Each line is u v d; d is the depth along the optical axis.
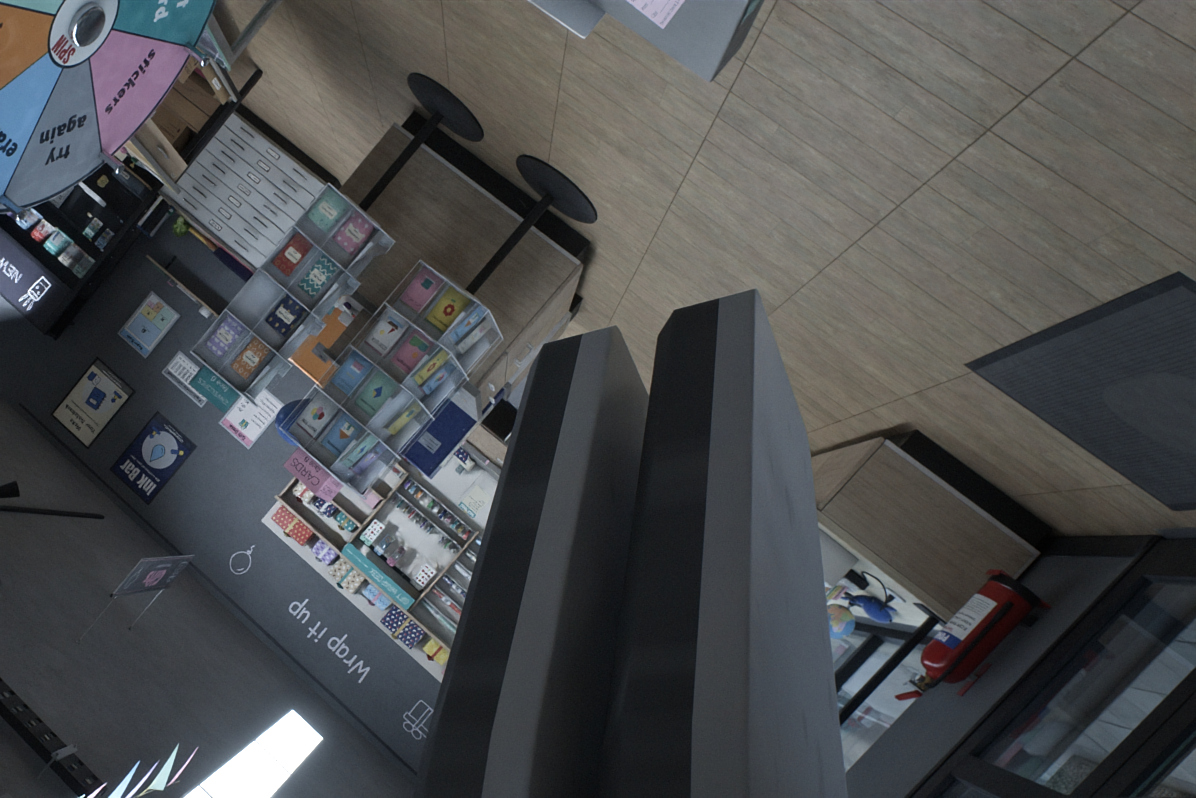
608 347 0.100
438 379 4.549
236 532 8.424
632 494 0.097
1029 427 3.218
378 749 8.035
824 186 2.888
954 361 3.206
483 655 0.076
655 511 0.079
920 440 3.859
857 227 2.946
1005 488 3.742
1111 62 1.842
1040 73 1.981
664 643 0.069
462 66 4.068
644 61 3.018
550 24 3.243
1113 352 2.560
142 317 8.742
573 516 0.083
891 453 3.879
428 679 7.982
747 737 0.060
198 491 8.525
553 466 0.090
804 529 0.093
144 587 5.677
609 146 3.705
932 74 2.197
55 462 8.403
